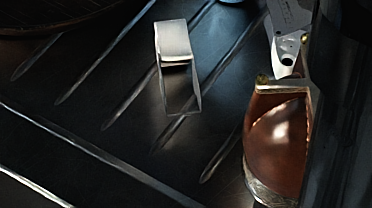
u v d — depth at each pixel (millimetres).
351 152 236
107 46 726
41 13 746
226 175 654
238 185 648
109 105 692
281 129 579
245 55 724
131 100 694
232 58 721
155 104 693
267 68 716
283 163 585
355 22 200
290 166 584
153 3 759
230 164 659
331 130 234
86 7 750
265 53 726
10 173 649
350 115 224
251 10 755
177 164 659
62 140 664
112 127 679
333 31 200
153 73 710
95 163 652
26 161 652
